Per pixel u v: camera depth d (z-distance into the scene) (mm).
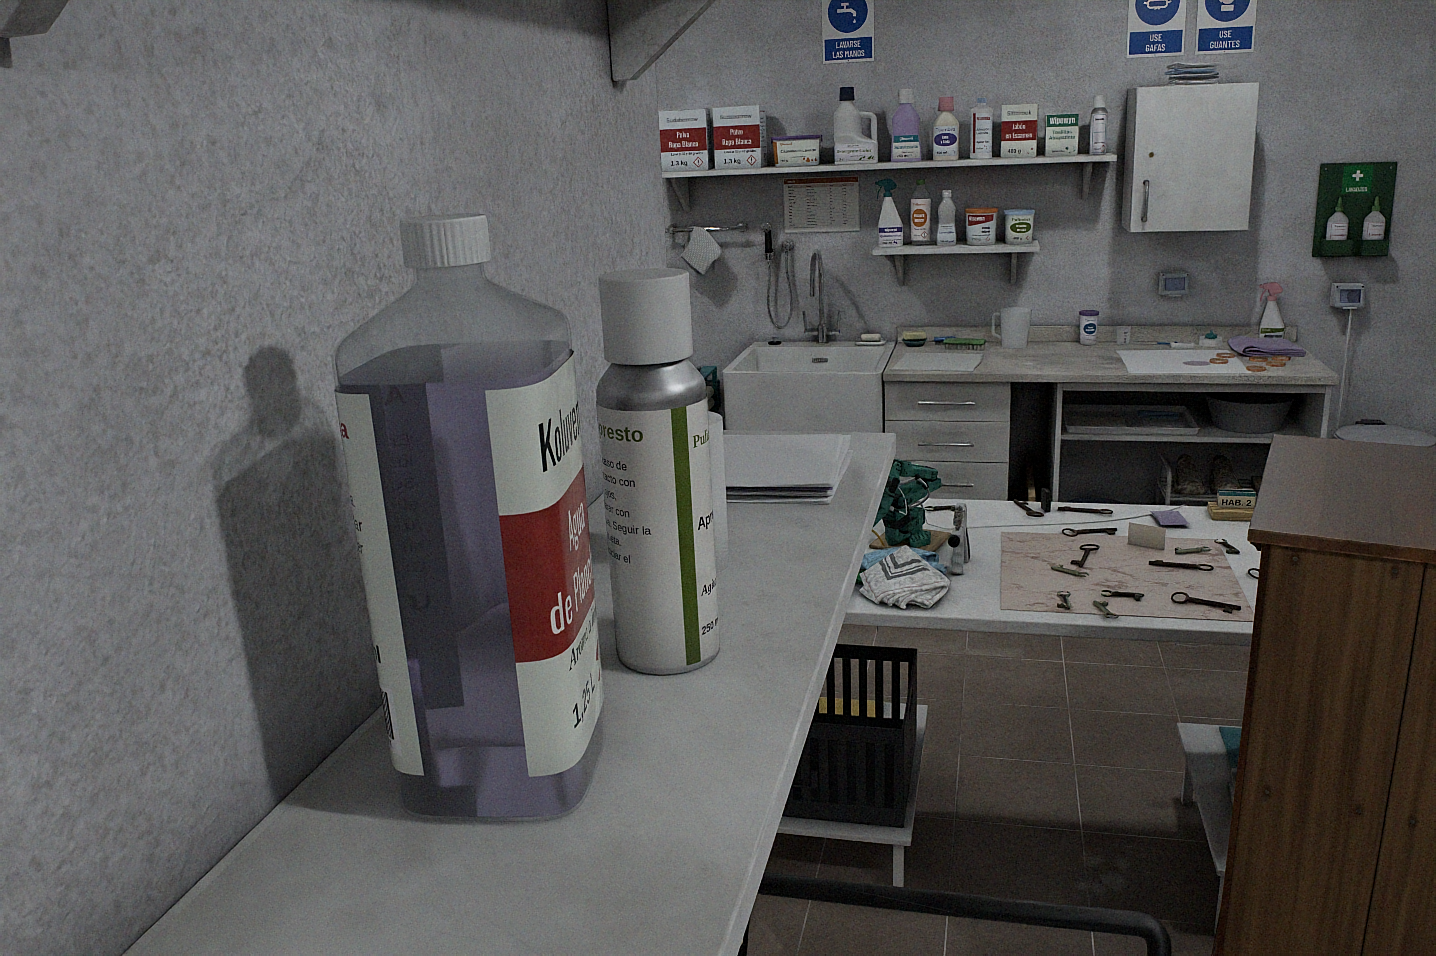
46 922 374
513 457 425
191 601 443
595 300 885
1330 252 4032
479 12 674
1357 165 3998
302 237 508
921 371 4038
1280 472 1661
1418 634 1387
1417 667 1398
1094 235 4302
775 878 1209
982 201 4366
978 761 3212
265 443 487
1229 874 1600
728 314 4754
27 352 363
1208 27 3990
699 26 4428
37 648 369
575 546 471
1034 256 4380
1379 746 1448
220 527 459
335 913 424
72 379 381
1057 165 4260
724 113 4356
